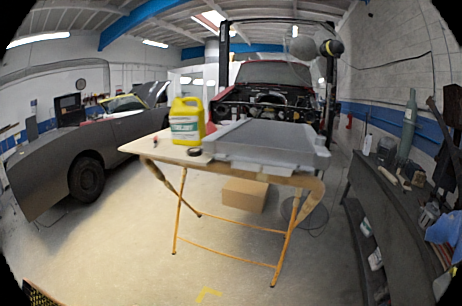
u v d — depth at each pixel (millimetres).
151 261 1085
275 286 933
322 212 1688
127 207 1723
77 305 341
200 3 3279
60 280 434
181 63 9092
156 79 7484
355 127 3069
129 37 4819
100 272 786
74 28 2059
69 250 813
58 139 1050
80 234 1081
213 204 1953
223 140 628
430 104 305
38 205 654
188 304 767
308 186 554
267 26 4918
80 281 583
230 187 1870
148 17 2775
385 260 543
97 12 1921
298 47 1241
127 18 2840
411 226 413
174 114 752
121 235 1282
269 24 4730
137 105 3555
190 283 950
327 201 1937
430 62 436
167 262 1111
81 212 1405
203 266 1124
